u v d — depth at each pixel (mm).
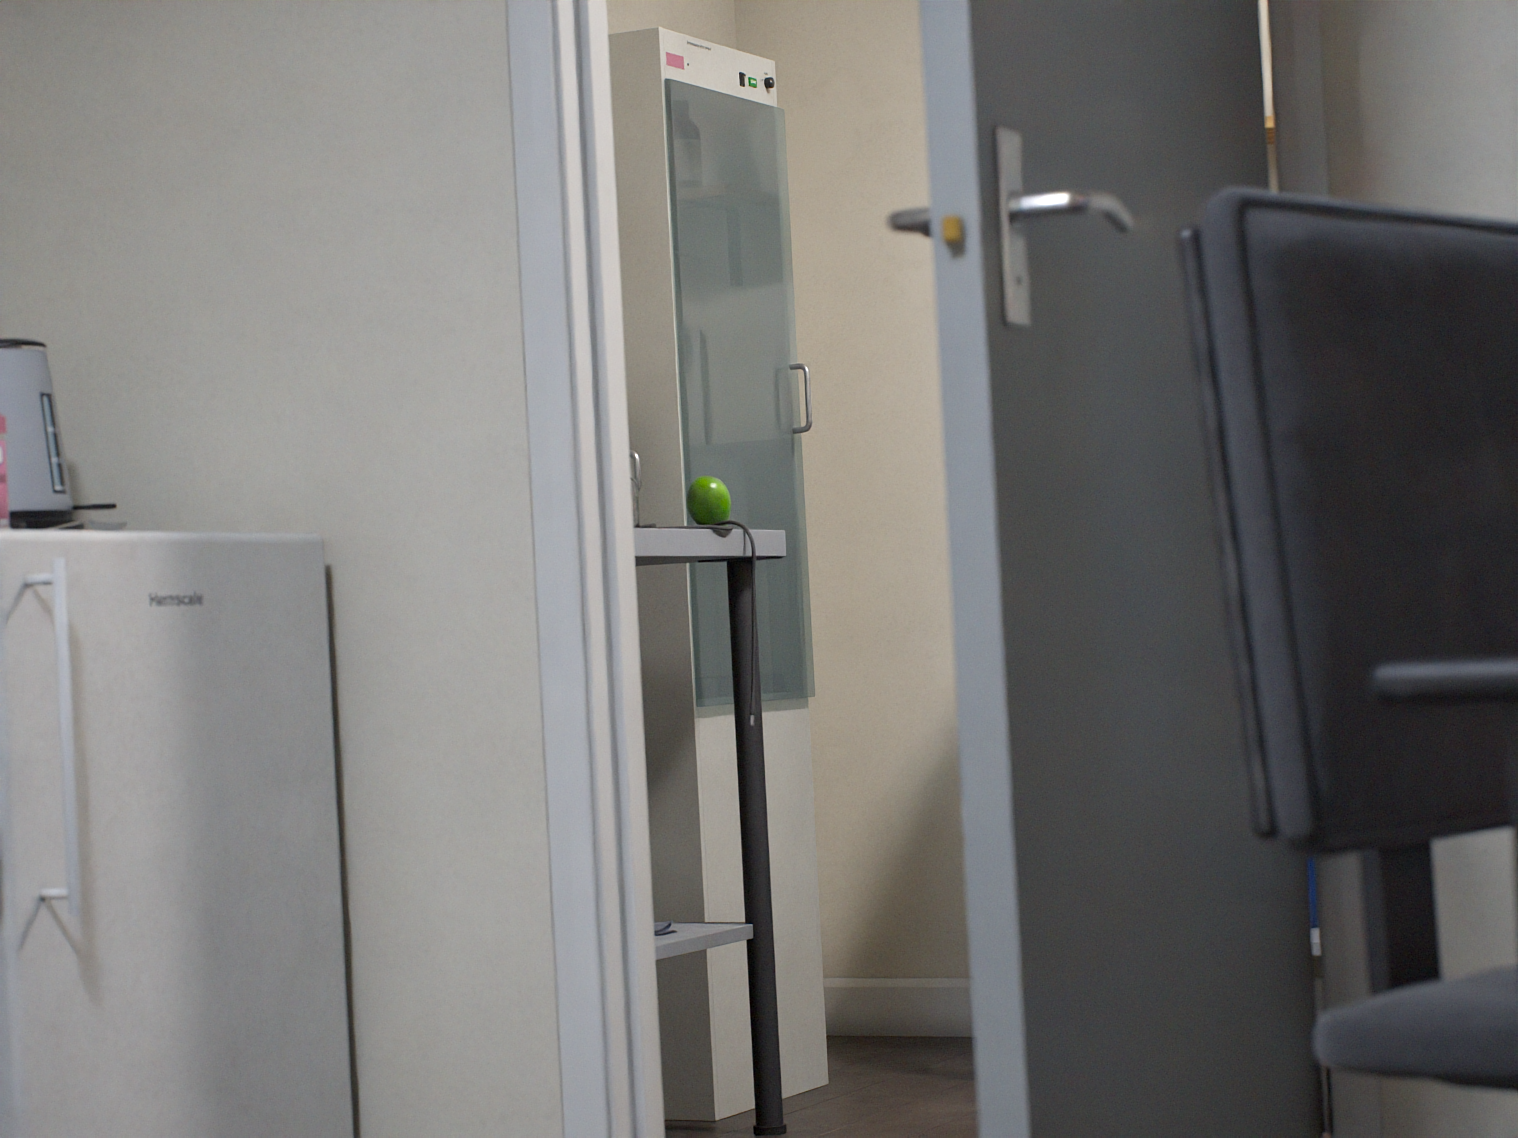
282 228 3649
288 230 3645
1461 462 2234
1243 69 3076
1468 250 2277
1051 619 2517
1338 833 2065
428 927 3564
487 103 3526
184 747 3332
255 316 3666
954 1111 4782
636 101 4862
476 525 3534
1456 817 2173
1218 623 2905
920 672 5708
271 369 3656
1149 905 2690
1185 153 2896
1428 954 2251
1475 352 2266
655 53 4847
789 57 5820
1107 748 2618
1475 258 2281
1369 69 3081
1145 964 2672
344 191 3611
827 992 5778
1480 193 3033
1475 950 3038
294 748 3502
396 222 3580
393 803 3584
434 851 3560
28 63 3812
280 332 3651
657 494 4849
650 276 4853
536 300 3499
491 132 3523
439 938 3558
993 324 2440
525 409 3505
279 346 3651
